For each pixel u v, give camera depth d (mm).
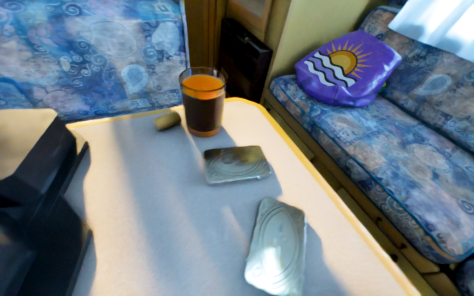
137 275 176
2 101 511
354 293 188
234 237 210
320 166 875
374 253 219
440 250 504
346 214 248
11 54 448
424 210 547
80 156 249
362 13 989
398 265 633
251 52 1008
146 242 196
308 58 963
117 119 314
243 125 341
